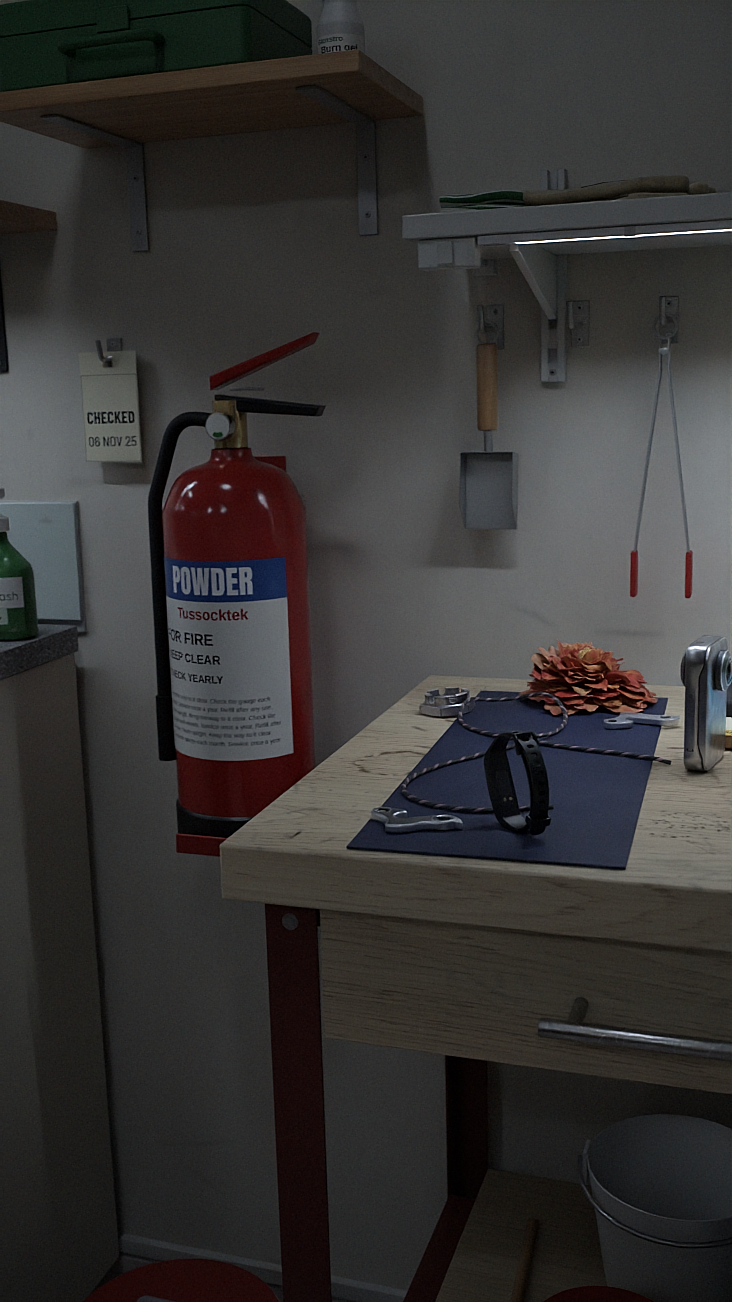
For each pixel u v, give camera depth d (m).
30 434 1.475
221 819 1.292
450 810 0.911
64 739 1.470
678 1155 1.275
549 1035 0.790
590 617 1.310
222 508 1.235
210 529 1.237
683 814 0.895
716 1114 1.369
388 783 0.986
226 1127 1.573
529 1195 1.381
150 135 1.322
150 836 1.528
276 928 0.887
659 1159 1.278
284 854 0.849
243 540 1.239
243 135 1.329
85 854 1.523
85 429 1.431
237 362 1.378
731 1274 1.141
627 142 1.212
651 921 0.778
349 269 1.320
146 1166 1.624
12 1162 1.397
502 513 1.289
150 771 1.510
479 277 1.280
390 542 1.363
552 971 0.828
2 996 1.369
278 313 1.353
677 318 1.226
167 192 1.367
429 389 1.318
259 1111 1.553
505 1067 1.438
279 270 1.344
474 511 1.298
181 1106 1.589
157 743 1.500
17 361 1.463
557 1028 0.788
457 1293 1.233
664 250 1.220
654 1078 0.820
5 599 1.383
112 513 1.461
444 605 1.357
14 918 1.386
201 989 1.546
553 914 0.797
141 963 1.567
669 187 1.048
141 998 1.577
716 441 1.238
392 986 0.867
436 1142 1.484
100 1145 1.579
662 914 0.774
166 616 1.343
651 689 1.263
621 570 1.291
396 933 0.858
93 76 1.167
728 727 1.069
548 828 0.868
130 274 1.398
